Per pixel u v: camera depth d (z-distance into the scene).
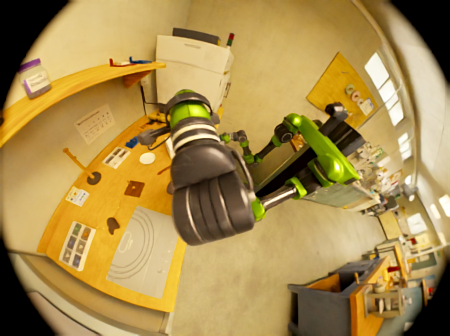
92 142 0.338
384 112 0.733
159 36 0.333
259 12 0.437
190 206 0.088
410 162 1.087
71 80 0.105
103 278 0.182
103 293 0.162
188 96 0.098
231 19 0.506
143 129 0.594
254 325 0.598
